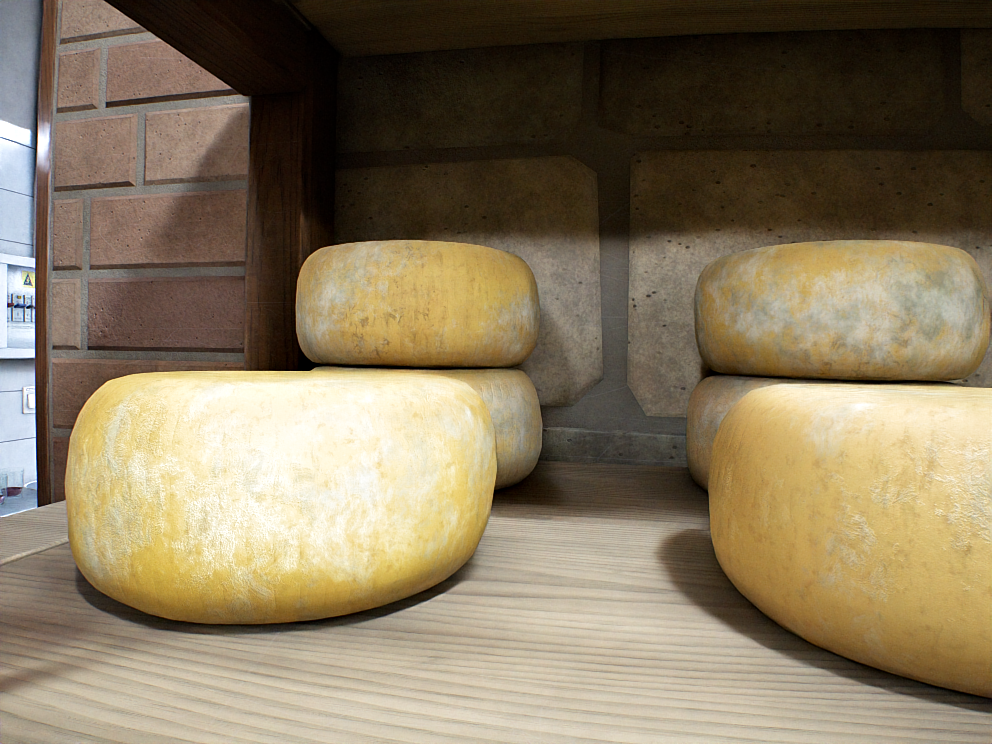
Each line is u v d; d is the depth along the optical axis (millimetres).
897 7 399
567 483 400
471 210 498
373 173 514
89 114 568
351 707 143
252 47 390
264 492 167
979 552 132
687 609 203
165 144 551
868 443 150
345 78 516
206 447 167
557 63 484
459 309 340
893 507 143
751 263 327
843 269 296
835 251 300
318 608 178
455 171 501
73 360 578
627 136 479
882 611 146
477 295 344
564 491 377
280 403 175
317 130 476
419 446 191
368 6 423
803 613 164
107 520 173
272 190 469
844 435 155
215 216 544
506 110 492
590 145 485
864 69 441
